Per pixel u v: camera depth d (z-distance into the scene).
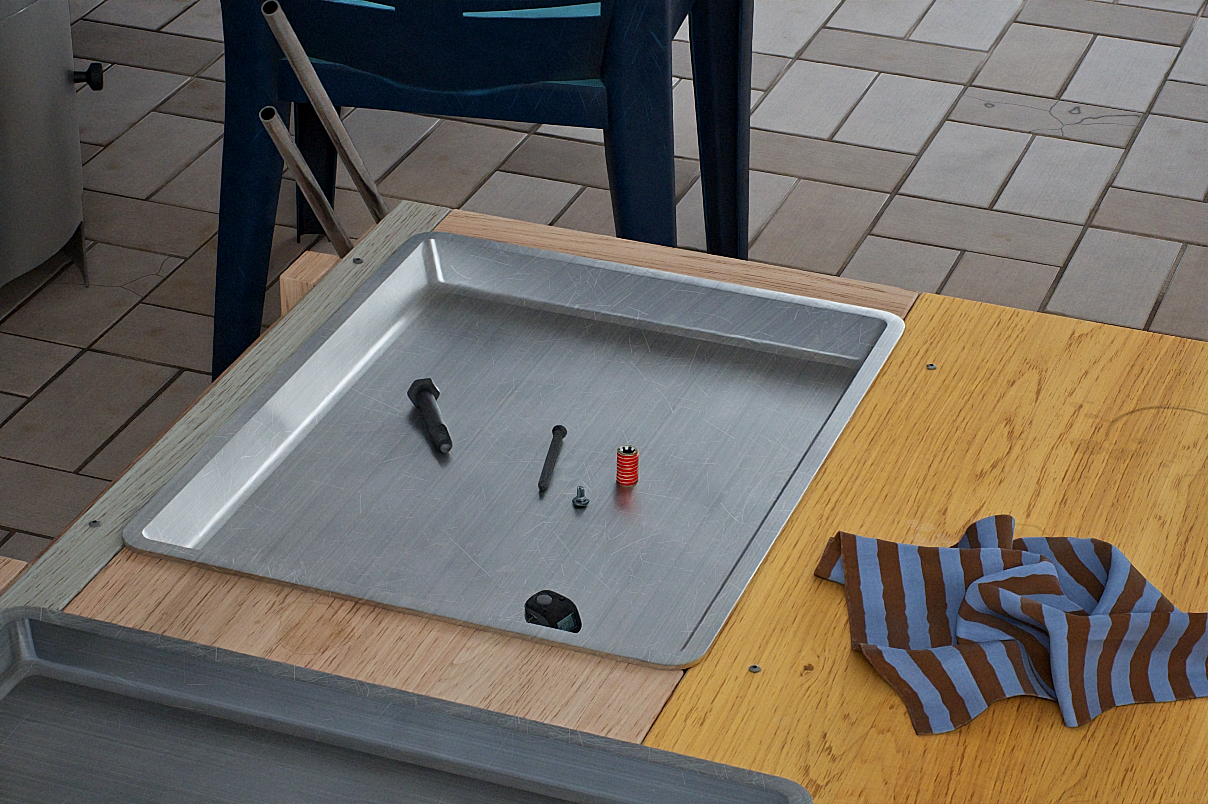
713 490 2.104
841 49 4.213
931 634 1.886
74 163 3.397
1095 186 3.827
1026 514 2.019
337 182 3.810
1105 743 1.791
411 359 2.267
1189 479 2.062
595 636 1.942
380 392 2.222
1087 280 3.595
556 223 3.715
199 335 3.446
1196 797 1.745
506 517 2.070
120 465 3.188
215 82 4.085
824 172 3.854
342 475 2.116
